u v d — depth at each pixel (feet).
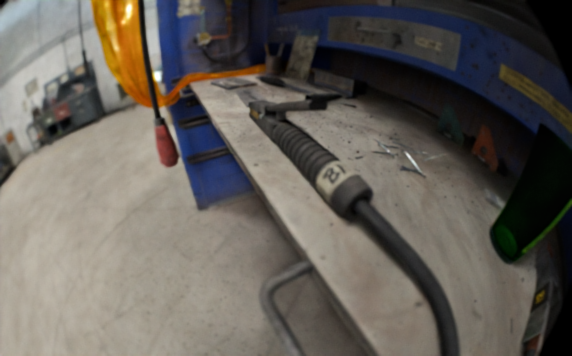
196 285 3.112
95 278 2.846
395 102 1.687
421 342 0.237
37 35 4.088
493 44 0.352
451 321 0.213
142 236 3.850
